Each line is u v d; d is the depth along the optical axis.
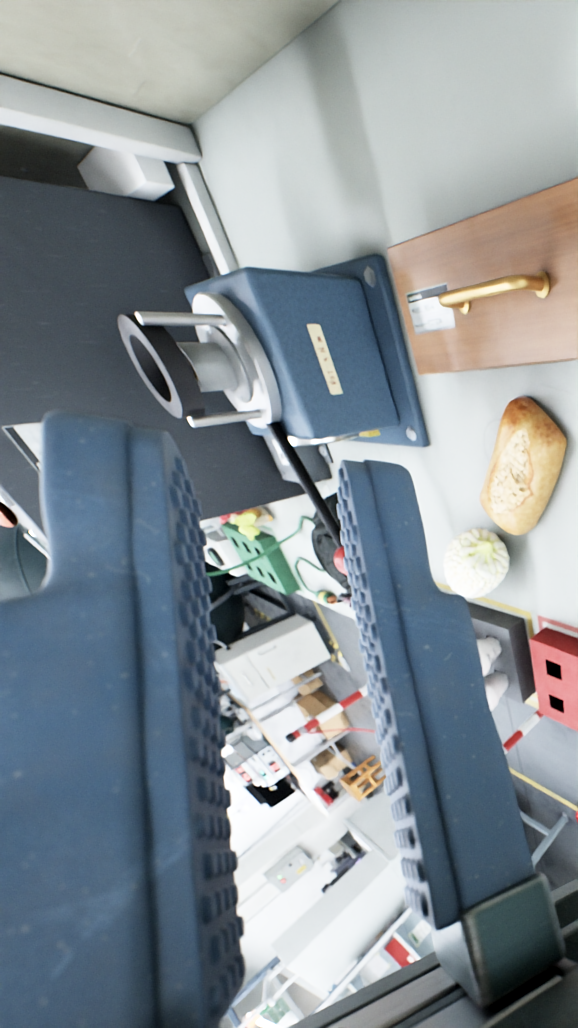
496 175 0.330
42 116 0.401
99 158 0.510
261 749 4.148
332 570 0.666
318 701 4.649
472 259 0.331
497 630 0.610
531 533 0.517
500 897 0.051
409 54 0.319
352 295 0.435
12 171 0.554
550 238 0.292
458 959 0.052
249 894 5.297
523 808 3.170
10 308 0.478
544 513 0.488
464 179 0.344
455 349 0.384
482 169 0.333
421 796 0.052
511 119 0.305
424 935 2.977
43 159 0.529
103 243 0.516
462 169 0.341
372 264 0.423
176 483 0.054
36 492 0.533
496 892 0.052
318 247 0.466
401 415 0.516
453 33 0.297
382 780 5.071
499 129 0.312
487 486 0.458
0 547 2.405
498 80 0.297
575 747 2.244
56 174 0.569
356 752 5.536
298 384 0.421
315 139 0.400
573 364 0.375
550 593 0.557
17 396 0.499
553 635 0.581
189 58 0.375
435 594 0.062
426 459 0.553
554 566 0.526
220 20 0.337
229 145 0.460
